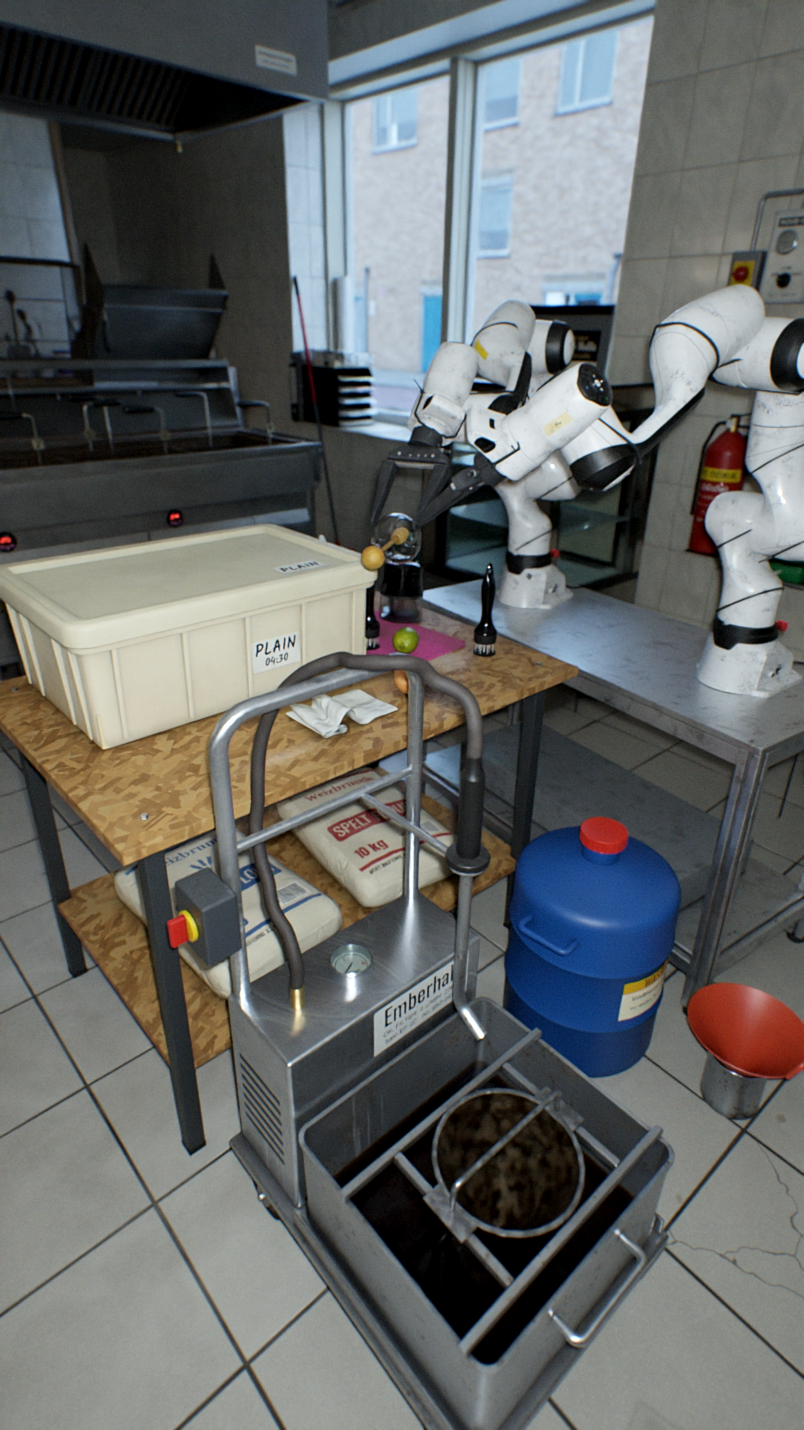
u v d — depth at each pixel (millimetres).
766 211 2542
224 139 4504
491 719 2995
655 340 1249
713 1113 1512
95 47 2359
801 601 2799
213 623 1312
